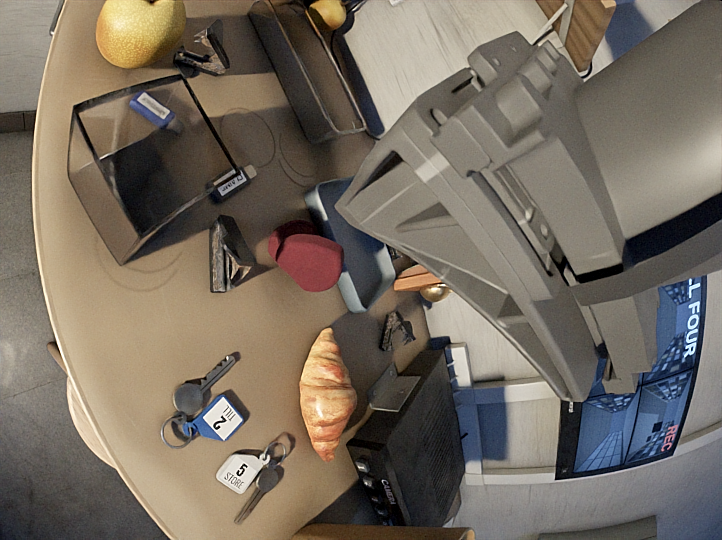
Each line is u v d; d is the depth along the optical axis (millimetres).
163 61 203
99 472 431
